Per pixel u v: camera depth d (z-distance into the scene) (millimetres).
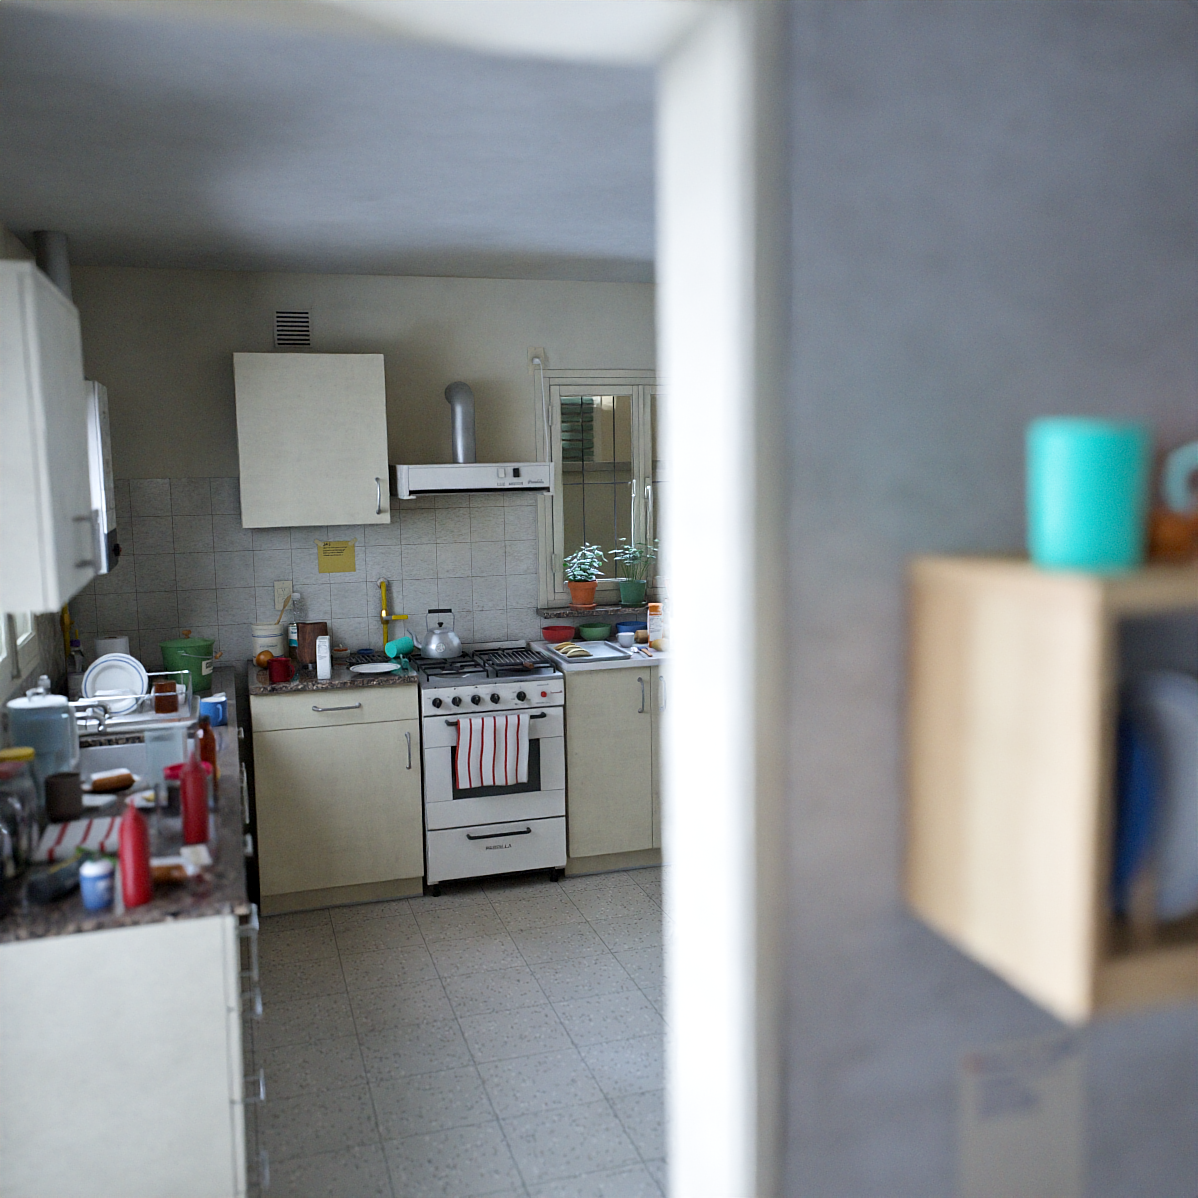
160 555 4861
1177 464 965
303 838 4567
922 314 960
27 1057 2275
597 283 5273
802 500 947
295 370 4639
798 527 949
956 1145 1059
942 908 956
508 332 5181
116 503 4792
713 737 993
